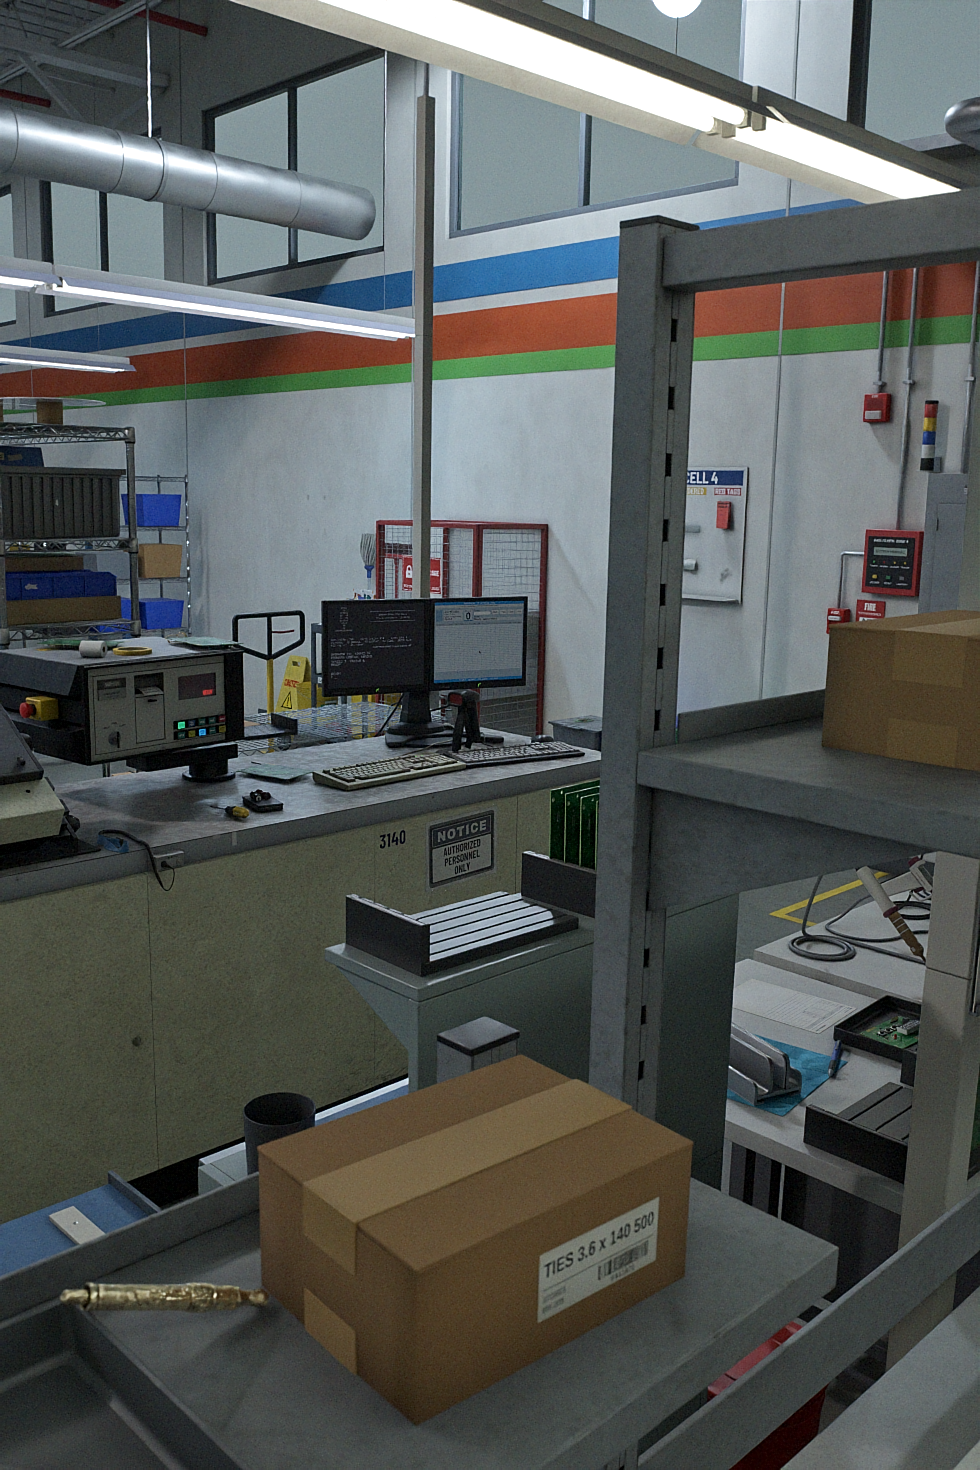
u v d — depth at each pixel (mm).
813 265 680
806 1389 1159
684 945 1574
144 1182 3153
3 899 2753
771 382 6384
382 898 3494
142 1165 3073
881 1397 1259
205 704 3456
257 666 9965
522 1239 513
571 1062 1451
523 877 1558
